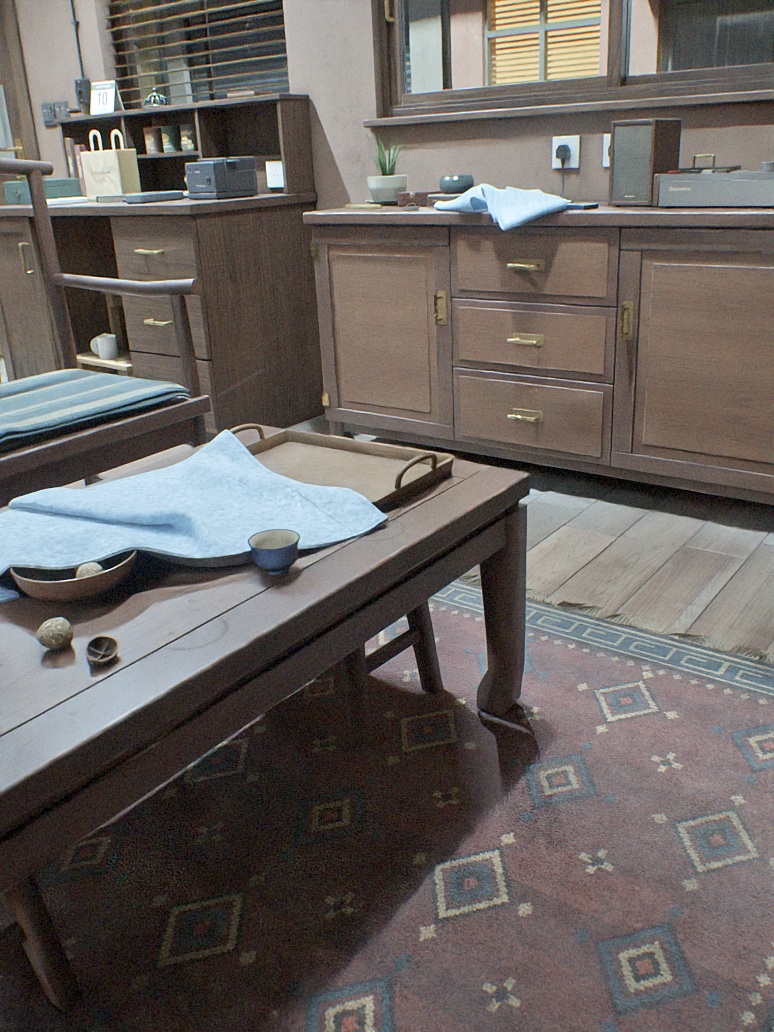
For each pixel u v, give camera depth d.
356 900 1.185
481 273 2.447
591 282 2.270
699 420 2.225
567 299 2.326
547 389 2.441
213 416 3.015
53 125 3.933
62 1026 1.026
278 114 3.004
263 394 3.178
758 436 2.151
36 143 4.027
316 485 1.414
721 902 1.151
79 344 3.542
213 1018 1.028
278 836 1.305
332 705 1.612
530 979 1.058
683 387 2.222
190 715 0.944
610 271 2.234
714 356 2.153
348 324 2.788
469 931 1.129
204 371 2.970
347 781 1.413
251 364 3.104
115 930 1.155
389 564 1.166
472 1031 0.998
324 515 1.285
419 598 1.256
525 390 2.483
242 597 1.077
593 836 1.274
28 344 3.549
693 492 2.515
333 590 1.085
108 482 1.481
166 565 1.174
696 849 1.240
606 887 1.185
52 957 1.025
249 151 3.305
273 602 1.061
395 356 2.719
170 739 0.919
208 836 1.311
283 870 1.241
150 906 1.190
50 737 0.828
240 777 1.434
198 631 1.003
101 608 1.067
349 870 1.236
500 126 2.713
